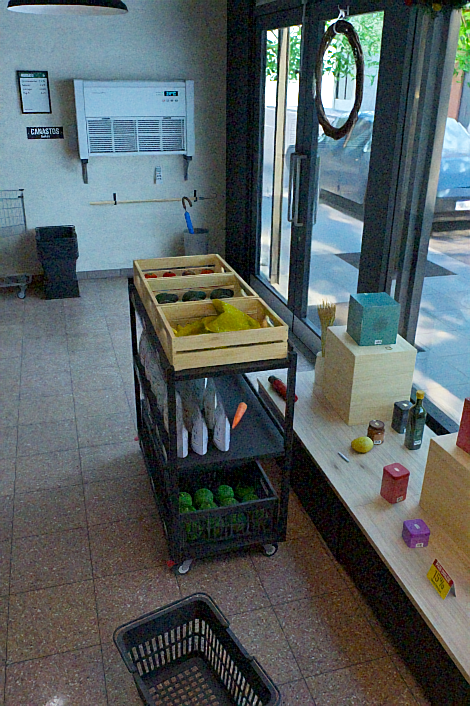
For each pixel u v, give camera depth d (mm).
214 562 2458
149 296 2363
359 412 2796
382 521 2216
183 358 2001
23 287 5195
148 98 5108
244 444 2270
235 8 4950
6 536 2576
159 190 5635
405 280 3324
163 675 1986
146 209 5672
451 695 1740
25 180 5275
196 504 2569
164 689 1941
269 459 3120
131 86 5032
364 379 2726
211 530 2368
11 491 2853
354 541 2278
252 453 2217
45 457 3109
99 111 5042
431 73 2889
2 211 5324
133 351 2965
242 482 2615
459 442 2117
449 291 5579
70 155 5296
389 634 2147
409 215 3118
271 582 2364
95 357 4201
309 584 2357
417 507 2290
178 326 2189
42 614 2207
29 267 5585
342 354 2803
